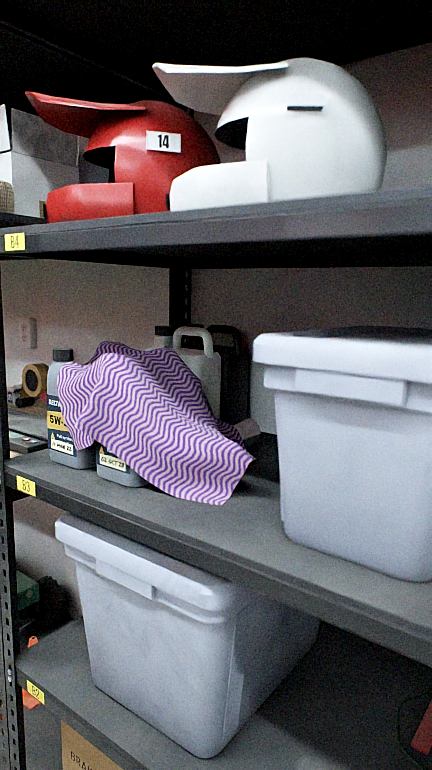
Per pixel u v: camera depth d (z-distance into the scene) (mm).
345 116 734
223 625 845
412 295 1112
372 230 547
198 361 1179
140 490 939
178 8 962
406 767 917
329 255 1170
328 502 698
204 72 802
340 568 686
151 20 1006
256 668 982
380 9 950
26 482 1016
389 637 597
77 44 1087
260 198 744
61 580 2068
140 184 923
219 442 897
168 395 983
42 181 1185
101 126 954
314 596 651
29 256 1062
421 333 893
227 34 1054
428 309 1096
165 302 1539
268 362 684
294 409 699
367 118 753
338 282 1208
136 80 1223
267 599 957
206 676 867
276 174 747
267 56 1147
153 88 1268
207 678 868
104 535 954
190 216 689
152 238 734
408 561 646
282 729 991
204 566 758
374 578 663
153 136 906
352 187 763
